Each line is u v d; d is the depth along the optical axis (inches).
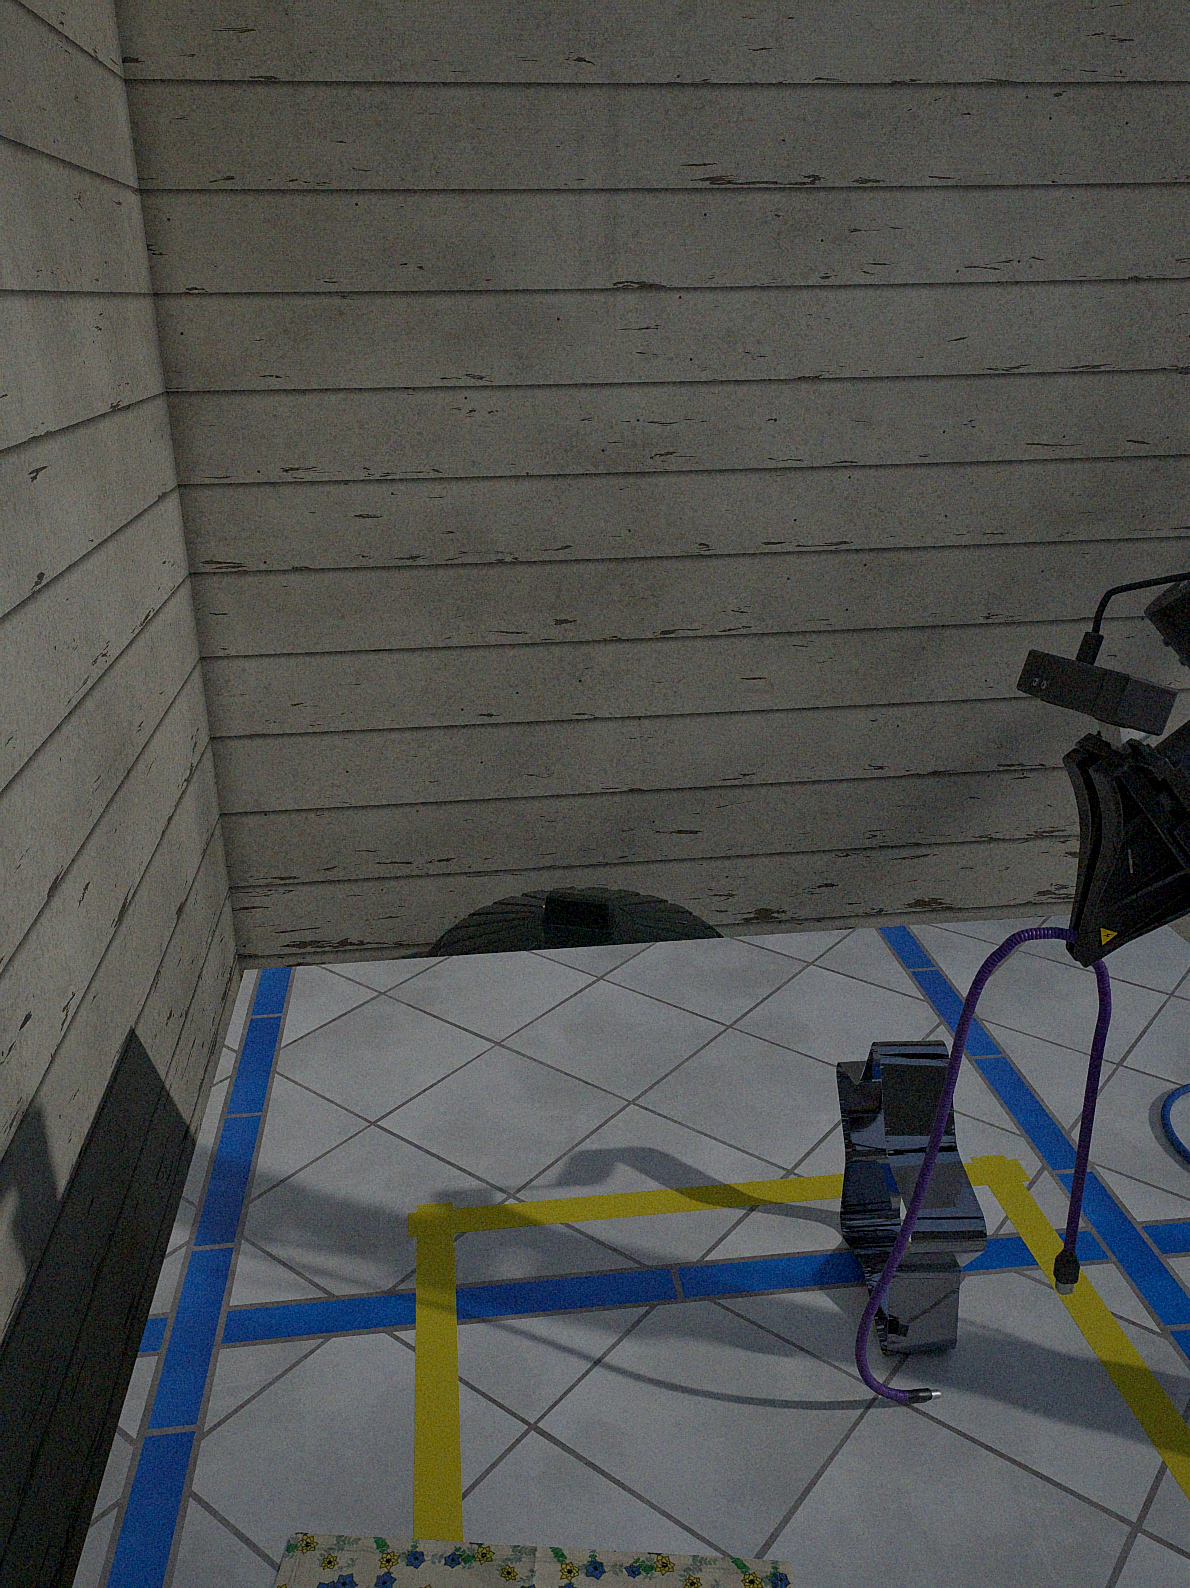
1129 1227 42.07
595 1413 35.34
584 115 76.36
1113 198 81.62
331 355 79.30
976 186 80.38
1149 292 83.93
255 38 73.05
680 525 85.56
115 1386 56.54
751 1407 35.46
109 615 62.42
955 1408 35.37
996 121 79.22
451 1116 48.16
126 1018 61.41
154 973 67.45
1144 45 78.75
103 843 59.06
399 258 77.85
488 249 78.27
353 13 73.19
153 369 75.77
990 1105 48.40
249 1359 37.32
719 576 87.10
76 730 55.80
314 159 75.48
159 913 69.30
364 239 77.27
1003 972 57.80
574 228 78.43
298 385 79.68
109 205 67.54
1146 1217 42.52
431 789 89.99
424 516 83.36
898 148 79.07
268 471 81.24
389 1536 31.97
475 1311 38.92
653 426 83.10
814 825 94.54
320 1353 37.48
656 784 91.89
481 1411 35.46
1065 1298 39.15
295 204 76.18
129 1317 59.30
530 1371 36.73
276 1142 46.84
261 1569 31.22
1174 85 79.75
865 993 56.21
